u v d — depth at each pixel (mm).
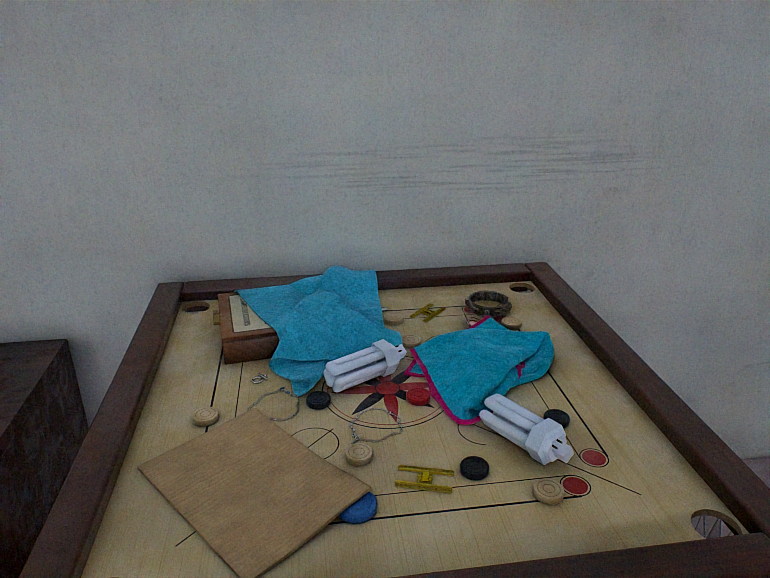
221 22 957
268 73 996
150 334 903
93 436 690
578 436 723
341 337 889
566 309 985
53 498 1017
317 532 583
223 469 664
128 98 981
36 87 955
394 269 1168
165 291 1038
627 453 695
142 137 1007
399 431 730
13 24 917
